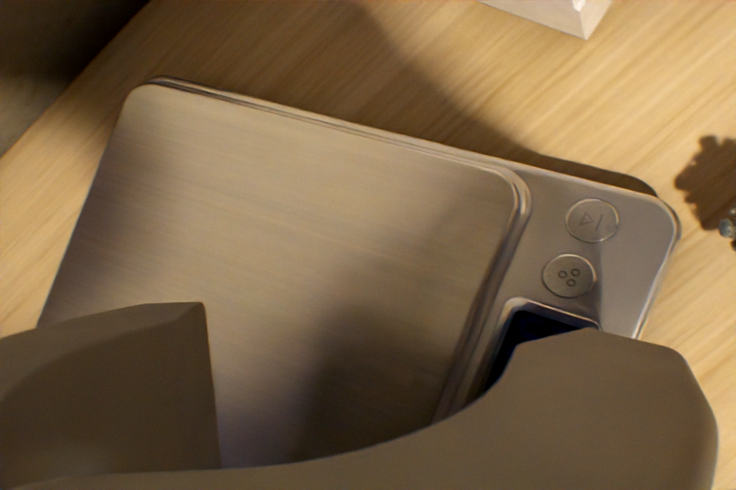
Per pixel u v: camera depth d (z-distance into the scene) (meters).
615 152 0.184
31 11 0.225
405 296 0.175
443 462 0.067
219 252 0.194
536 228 0.174
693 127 0.178
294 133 0.190
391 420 0.173
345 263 0.181
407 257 0.176
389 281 0.177
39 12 0.228
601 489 0.063
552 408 0.079
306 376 0.181
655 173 0.180
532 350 0.103
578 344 0.110
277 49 0.220
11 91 0.247
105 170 0.209
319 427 0.179
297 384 0.182
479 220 0.171
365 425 0.175
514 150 0.192
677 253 0.176
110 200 0.207
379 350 0.176
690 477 0.066
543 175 0.175
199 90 0.208
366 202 0.181
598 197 0.170
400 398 0.173
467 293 0.170
